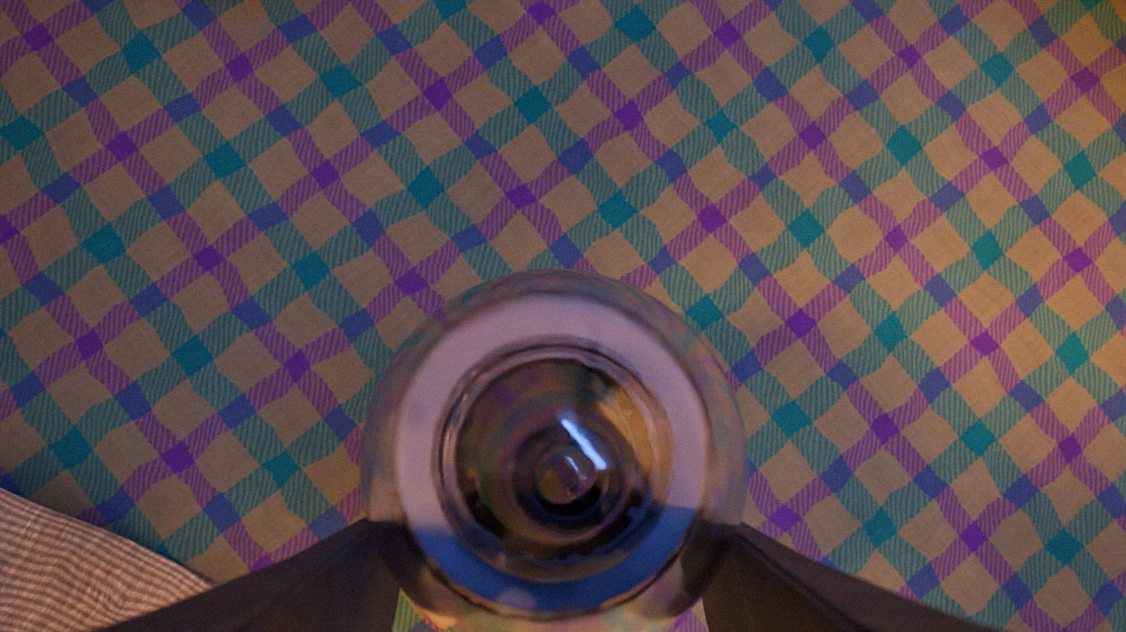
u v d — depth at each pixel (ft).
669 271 0.764
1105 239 0.802
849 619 0.248
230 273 0.731
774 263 0.773
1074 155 0.808
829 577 0.295
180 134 0.740
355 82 0.757
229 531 0.710
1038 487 0.772
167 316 0.724
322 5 0.762
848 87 0.796
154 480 0.709
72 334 0.716
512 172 0.761
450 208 0.753
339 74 0.757
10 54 0.735
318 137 0.750
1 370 0.708
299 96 0.752
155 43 0.746
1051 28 0.819
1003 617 0.758
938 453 0.768
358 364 0.733
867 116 0.794
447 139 0.759
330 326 0.734
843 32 0.801
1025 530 0.767
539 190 0.761
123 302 0.722
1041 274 0.793
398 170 0.753
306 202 0.743
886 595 0.273
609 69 0.778
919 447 0.767
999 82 0.809
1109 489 0.778
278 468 0.719
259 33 0.754
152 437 0.713
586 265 0.758
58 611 0.665
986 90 0.807
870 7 0.806
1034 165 0.803
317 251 0.740
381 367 0.734
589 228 0.762
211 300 0.728
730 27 0.792
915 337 0.777
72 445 0.707
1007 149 0.803
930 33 0.808
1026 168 0.802
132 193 0.731
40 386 0.709
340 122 0.753
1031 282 0.791
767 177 0.780
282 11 0.758
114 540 0.686
